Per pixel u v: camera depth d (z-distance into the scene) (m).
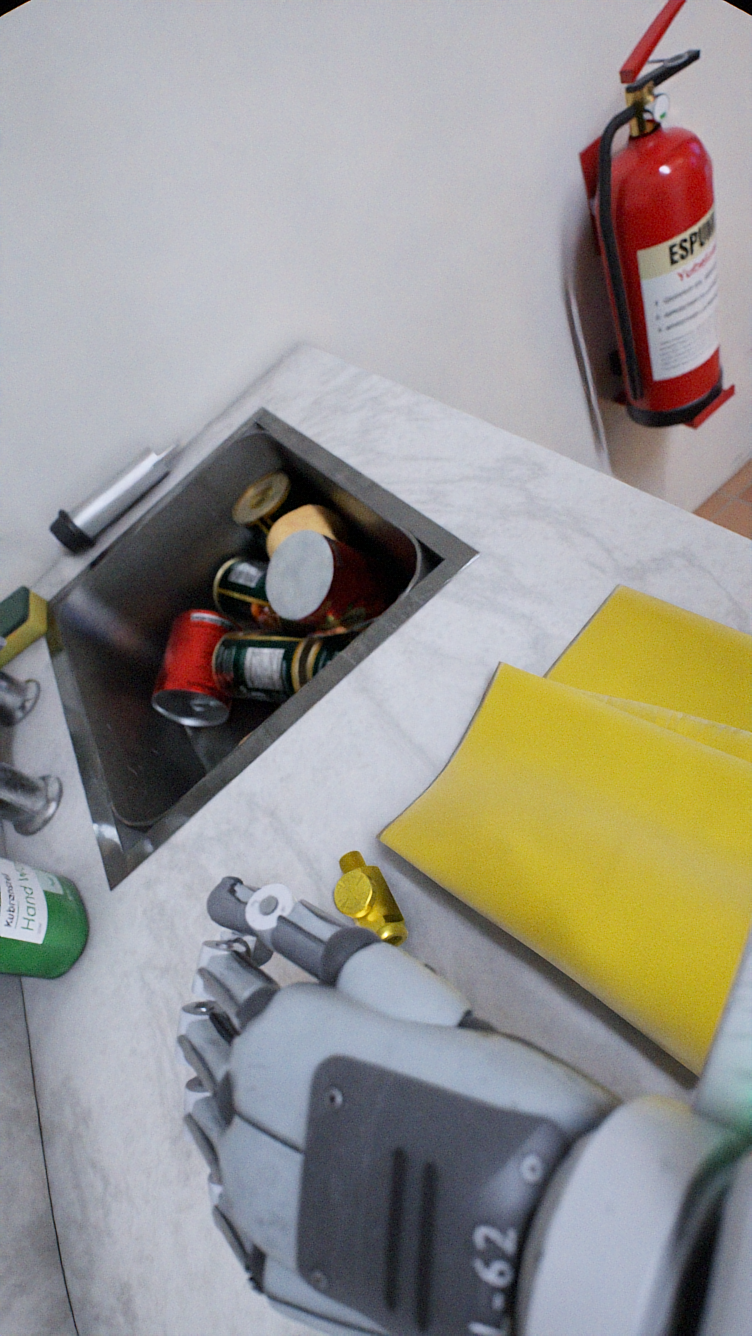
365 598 0.600
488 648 0.382
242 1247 0.108
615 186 0.745
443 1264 0.077
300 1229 0.090
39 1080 0.372
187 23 0.538
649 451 1.220
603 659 0.339
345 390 0.632
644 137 0.715
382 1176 0.085
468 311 0.846
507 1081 0.086
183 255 0.640
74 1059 0.368
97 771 0.498
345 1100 0.092
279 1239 0.093
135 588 0.724
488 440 0.485
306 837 0.373
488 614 0.396
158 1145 0.317
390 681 0.405
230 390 0.743
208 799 0.425
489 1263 0.075
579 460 1.130
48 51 0.502
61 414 0.665
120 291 0.630
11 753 0.574
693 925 0.220
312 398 0.656
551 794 0.293
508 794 0.298
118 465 0.725
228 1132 0.104
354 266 0.735
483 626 0.393
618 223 0.766
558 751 0.316
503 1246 0.075
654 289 0.814
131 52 0.531
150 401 0.704
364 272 0.745
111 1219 0.308
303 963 0.124
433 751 0.363
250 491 0.725
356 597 0.589
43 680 0.615
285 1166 0.095
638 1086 0.240
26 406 0.644
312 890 0.353
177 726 0.730
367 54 0.621
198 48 0.553
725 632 0.314
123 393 0.685
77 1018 0.383
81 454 0.698
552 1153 0.079
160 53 0.541
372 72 0.633
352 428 0.588
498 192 0.773
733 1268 0.053
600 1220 0.066
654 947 0.218
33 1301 0.280
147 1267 0.288
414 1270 0.079
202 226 0.635
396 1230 0.081
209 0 0.535
